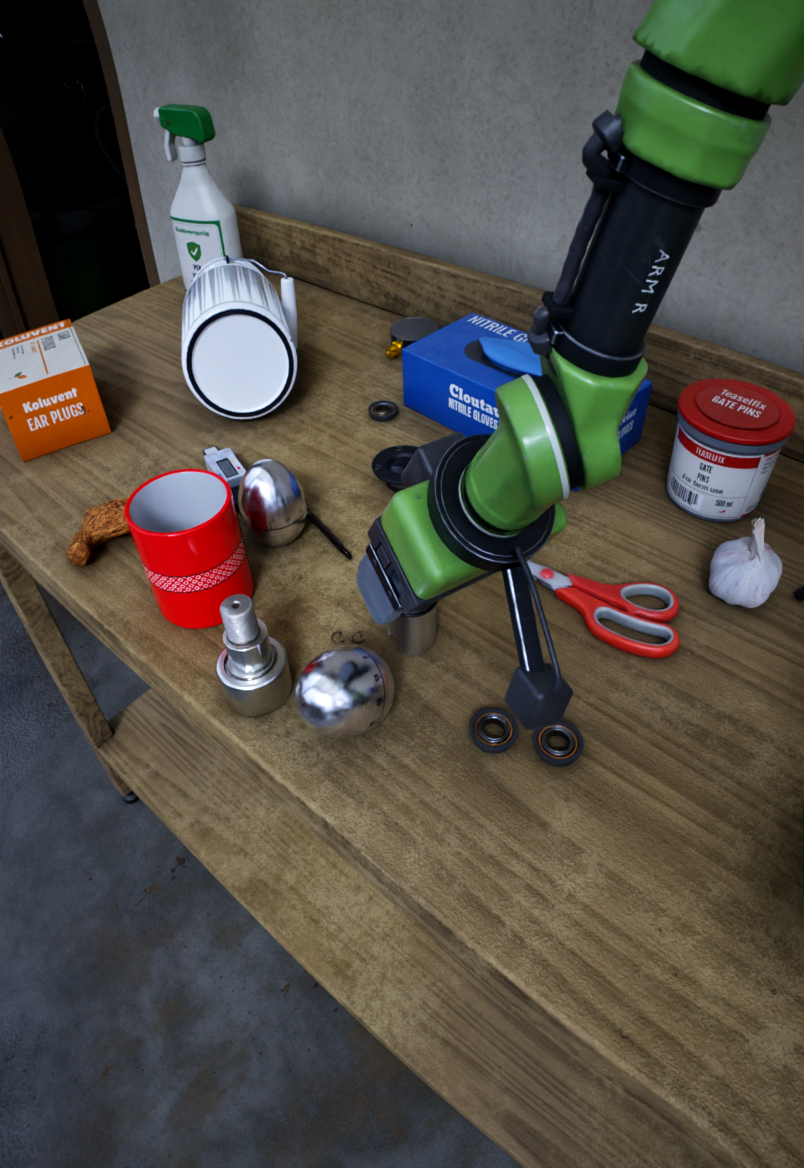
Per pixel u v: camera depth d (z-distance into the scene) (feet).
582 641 1.794
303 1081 3.564
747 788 1.491
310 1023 3.776
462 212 2.824
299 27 2.808
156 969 3.976
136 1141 3.335
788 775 1.509
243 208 3.522
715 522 2.113
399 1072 3.595
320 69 2.867
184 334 2.347
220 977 3.950
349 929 3.496
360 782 1.523
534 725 1.161
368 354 2.922
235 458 2.300
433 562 1.159
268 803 3.992
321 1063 3.629
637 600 1.892
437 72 2.542
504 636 1.811
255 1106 3.469
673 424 2.498
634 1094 1.164
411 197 2.945
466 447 1.193
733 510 2.068
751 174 2.049
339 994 3.281
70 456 2.443
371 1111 3.458
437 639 1.808
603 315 0.818
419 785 1.515
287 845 3.814
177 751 4.247
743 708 1.637
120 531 2.049
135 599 1.935
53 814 4.682
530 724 1.156
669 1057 1.133
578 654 1.764
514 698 1.181
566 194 2.496
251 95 3.196
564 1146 2.796
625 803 1.476
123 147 4.070
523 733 1.603
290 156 3.258
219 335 2.320
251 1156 3.298
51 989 3.865
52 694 5.407
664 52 0.607
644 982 1.226
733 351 2.318
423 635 1.734
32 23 12.496
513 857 1.399
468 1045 3.112
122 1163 3.273
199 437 2.505
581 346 0.846
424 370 2.452
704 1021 1.171
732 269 2.256
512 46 2.303
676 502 2.158
